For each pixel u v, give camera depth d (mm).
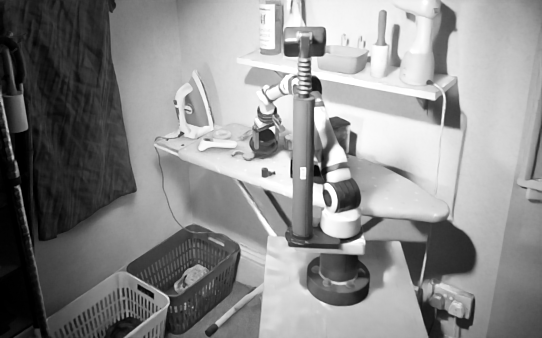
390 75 1689
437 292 1896
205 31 2283
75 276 2214
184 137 2225
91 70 1947
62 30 1836
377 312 1387
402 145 1848
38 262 2055
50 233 1946
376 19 1769
